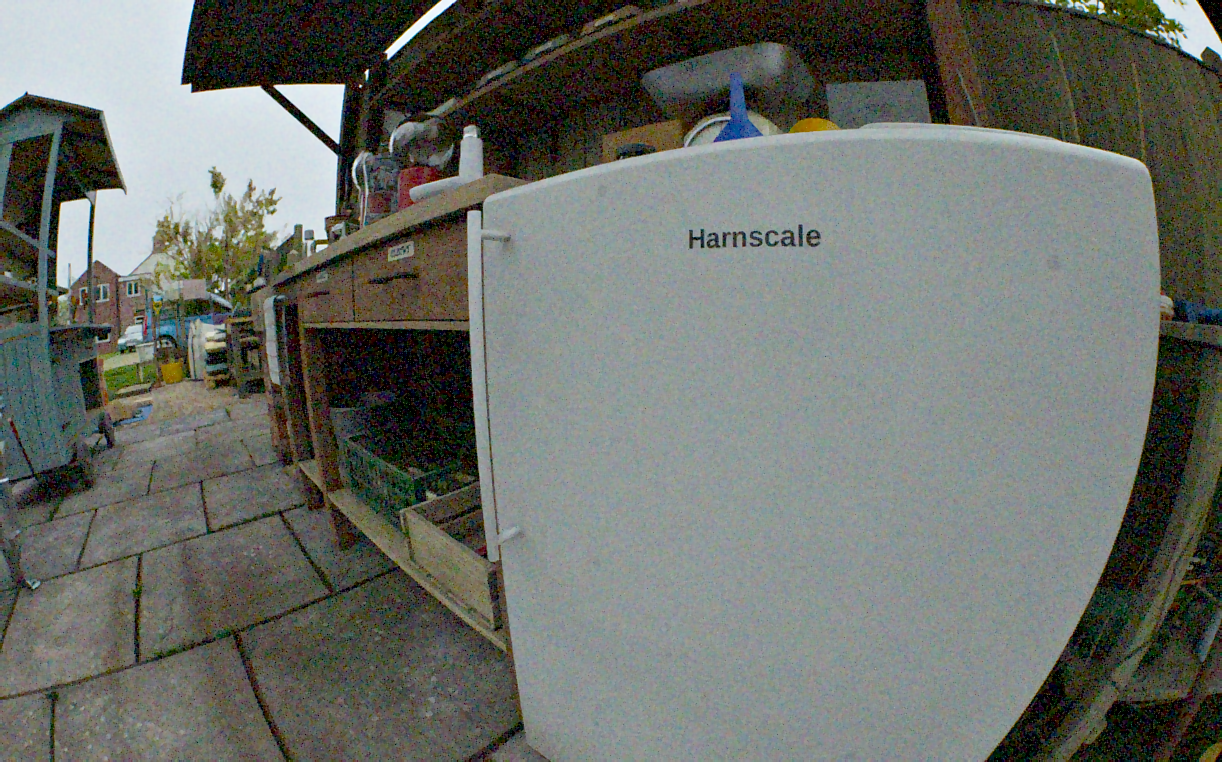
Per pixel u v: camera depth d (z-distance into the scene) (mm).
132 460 1704
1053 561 145
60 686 319
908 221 186
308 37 1382
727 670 309
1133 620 178
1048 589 145
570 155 1082
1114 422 116
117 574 791
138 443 1995
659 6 813
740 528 287
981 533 179
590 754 463
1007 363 162
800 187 221
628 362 325
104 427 1784
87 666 427
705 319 279
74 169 1056
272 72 1500
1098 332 119
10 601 392
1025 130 462
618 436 344
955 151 157
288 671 689
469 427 1275
